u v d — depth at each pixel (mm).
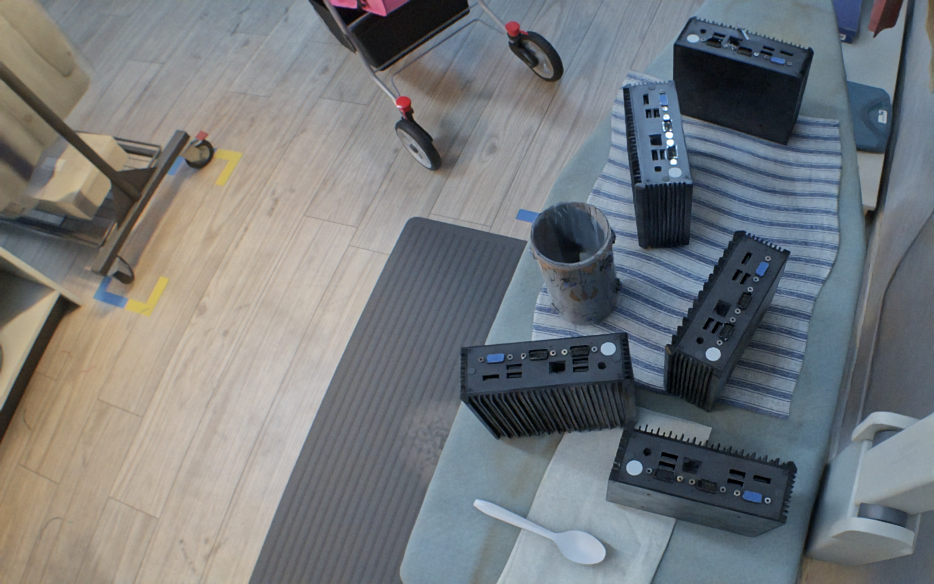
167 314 1789
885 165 1904
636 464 607
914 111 1687
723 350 656
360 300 1805
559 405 685
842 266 838
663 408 772
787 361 791
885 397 1253
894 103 2008
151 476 1621
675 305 815
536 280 828
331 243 1868
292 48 2150
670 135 740
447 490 737
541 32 2154
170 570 1536
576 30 2157
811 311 813
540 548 714
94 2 2304
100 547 1548
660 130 745
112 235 1705
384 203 1914
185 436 1662
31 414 1674
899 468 517
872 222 1890
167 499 1601
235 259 1851
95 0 2309
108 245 1693
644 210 755
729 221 857
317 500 1607
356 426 1675
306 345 1757
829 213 861
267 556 1554
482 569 707
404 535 1582
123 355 1743
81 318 1784
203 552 1556
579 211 705
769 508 604
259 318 1785
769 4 1001
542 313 810
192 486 1615
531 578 702
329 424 1676
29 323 1650
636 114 753
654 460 610
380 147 1987
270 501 1608
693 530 724
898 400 1155
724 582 705
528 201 1915
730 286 679
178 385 1713
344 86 2079
